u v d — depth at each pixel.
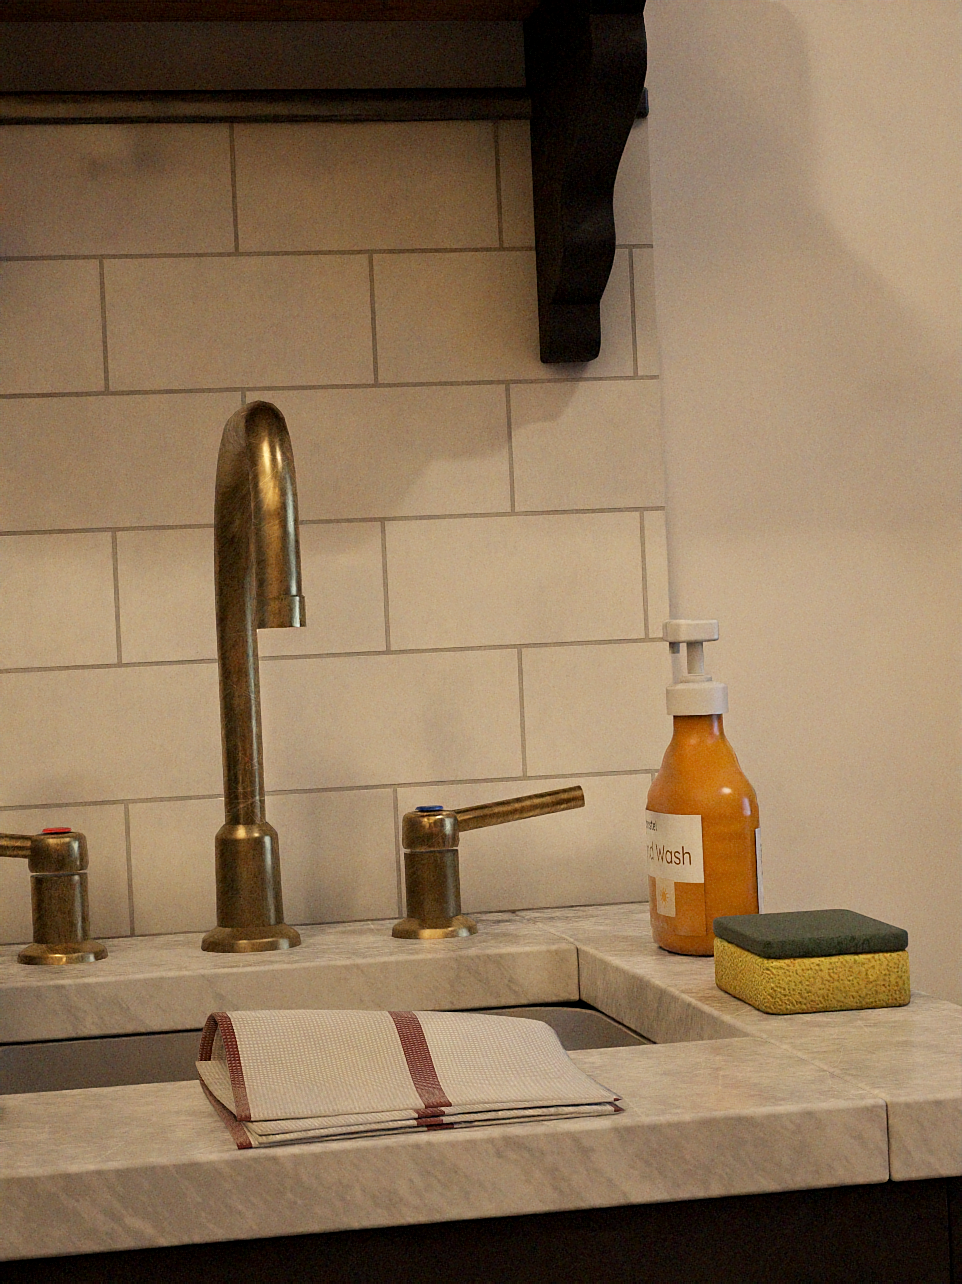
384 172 1.560
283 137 1.548
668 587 1.603
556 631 1.581
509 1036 1.019
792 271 1.617
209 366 1.541
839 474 1.623
